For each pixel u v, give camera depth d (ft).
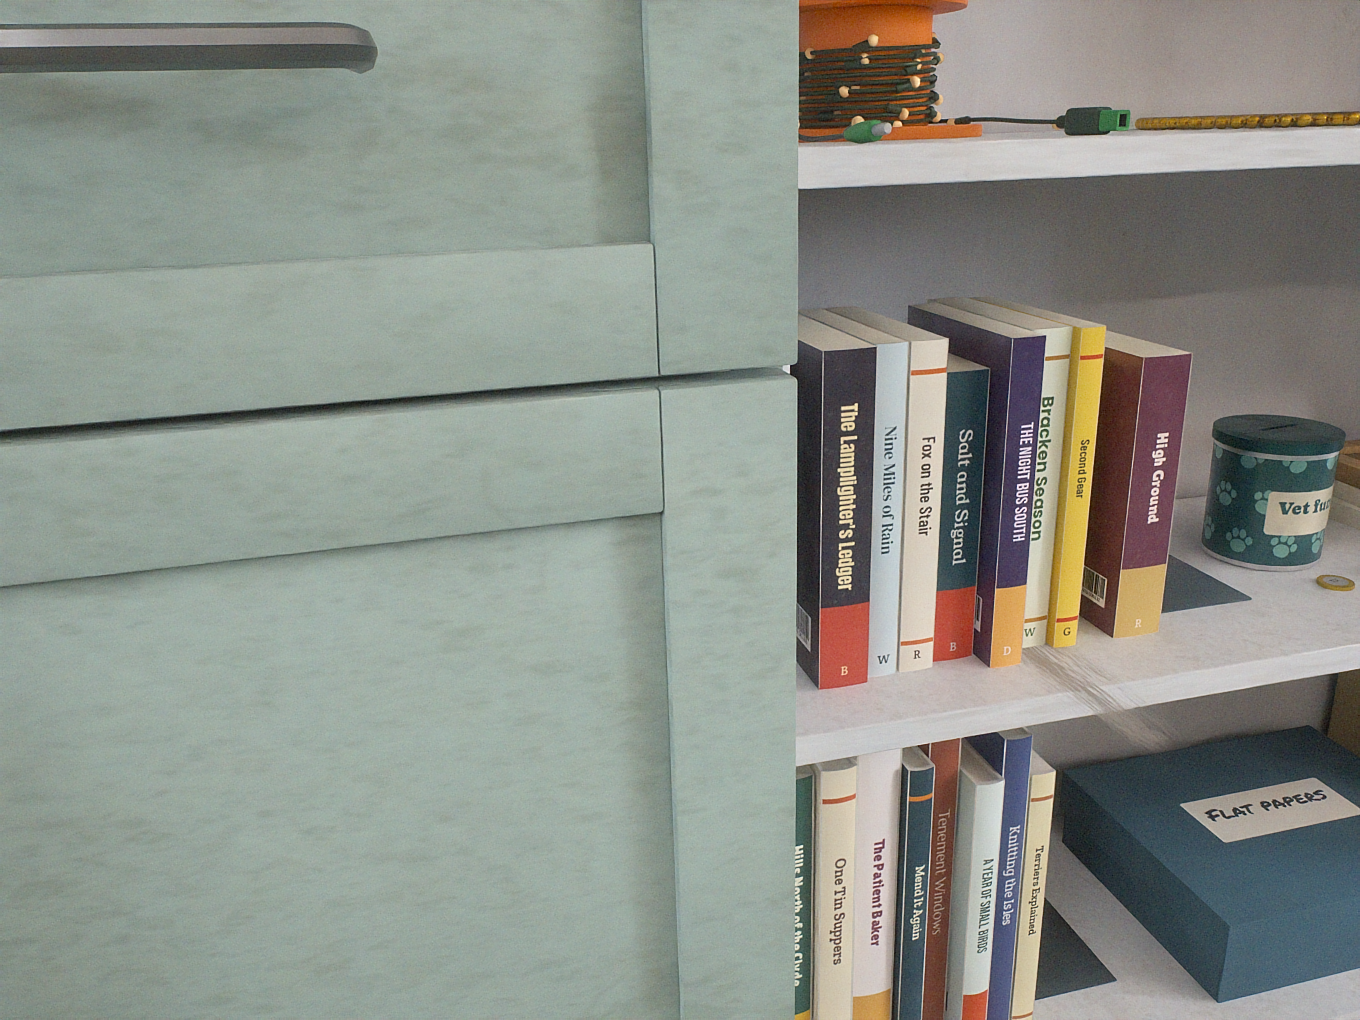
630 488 1.127
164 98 0.933
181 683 1.094
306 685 1.128
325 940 1.226
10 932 1.129
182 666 1.089
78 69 0.805
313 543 1.061
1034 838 2.343
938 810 2.297
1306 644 2.208
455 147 1.004
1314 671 2.196
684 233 1.059
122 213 0.952
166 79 0.929
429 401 1.082
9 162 0.919
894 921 2.343
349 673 1.135
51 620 1.043
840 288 2.620
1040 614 2.212
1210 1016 2.573
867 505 1.990
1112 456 2.192
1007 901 2.373
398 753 1.178
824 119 2.108
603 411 1.094
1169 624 2.313
